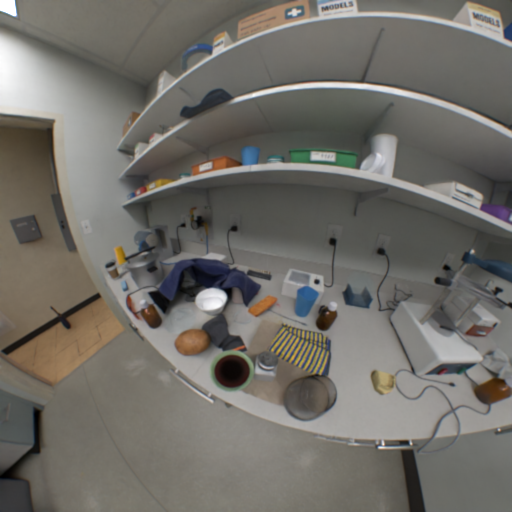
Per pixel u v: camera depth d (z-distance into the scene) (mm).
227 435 365
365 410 113
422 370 110
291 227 571
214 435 355
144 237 710
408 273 387
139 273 448
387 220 374
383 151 195
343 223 468
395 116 131
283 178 387
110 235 716
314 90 156
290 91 174
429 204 181
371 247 446
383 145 187
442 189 140
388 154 190
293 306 451
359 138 295
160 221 956
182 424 378
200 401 550
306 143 392
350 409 126
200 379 208
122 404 345
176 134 354
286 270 647
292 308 441
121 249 673
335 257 537
